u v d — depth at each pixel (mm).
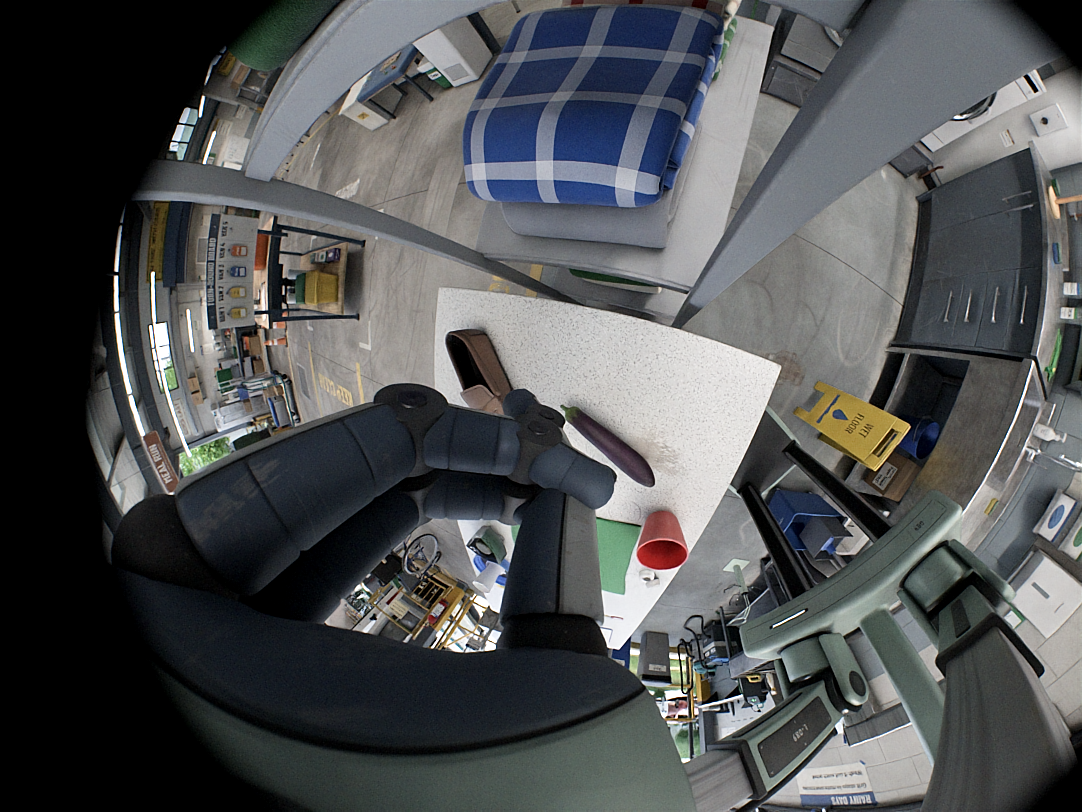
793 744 106
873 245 834
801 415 1178
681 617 2145
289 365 1488
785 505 1198
